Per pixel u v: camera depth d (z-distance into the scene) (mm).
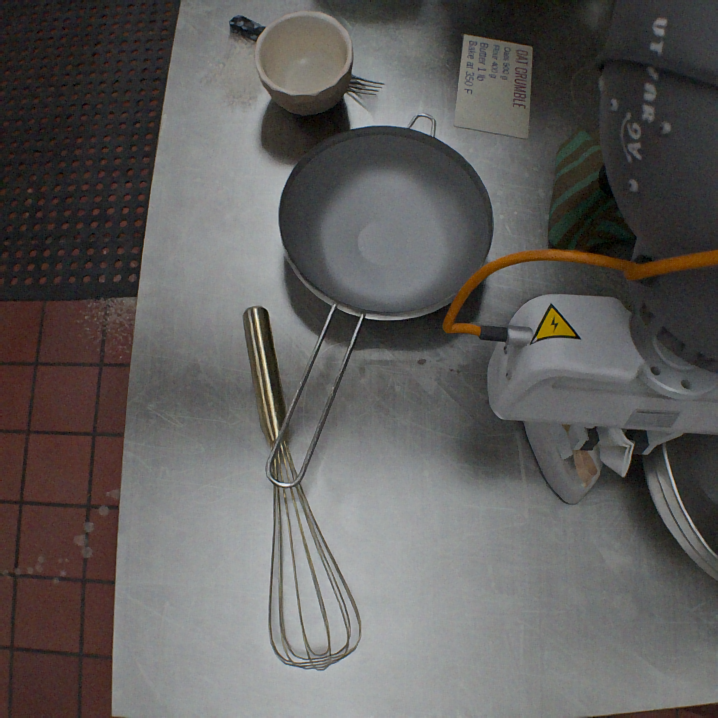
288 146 674
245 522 571
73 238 1642
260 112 686
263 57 633
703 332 309
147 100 1762
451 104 693
